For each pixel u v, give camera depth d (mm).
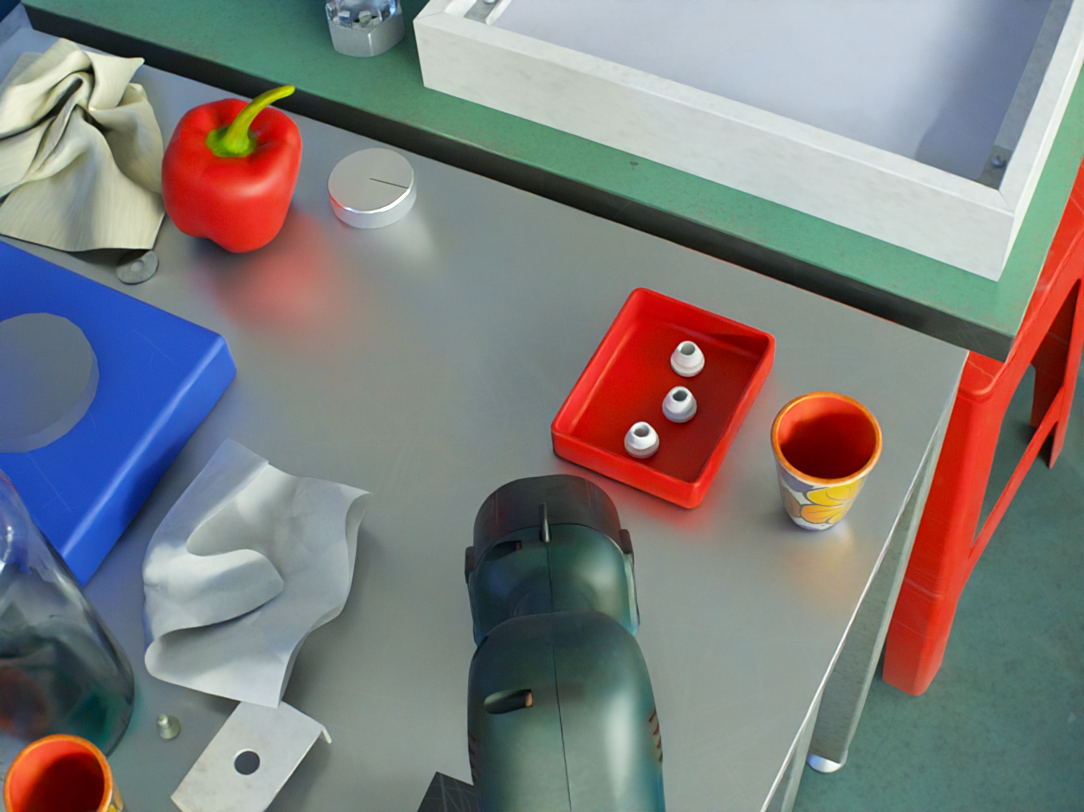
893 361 761
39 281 786
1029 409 1657
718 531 712
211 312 810
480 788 477
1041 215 810
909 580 1344
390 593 706
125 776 659
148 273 827
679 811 635
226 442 722
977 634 1506
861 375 757
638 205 840
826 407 685
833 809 1412
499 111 881
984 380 1133
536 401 762
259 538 724
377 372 779
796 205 819
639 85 808
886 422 740
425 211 840
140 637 700
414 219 837
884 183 770
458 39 847
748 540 709
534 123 874
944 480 1219
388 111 888
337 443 756
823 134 779
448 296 804
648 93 806
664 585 698
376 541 722
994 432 1210
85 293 778
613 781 467
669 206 830
